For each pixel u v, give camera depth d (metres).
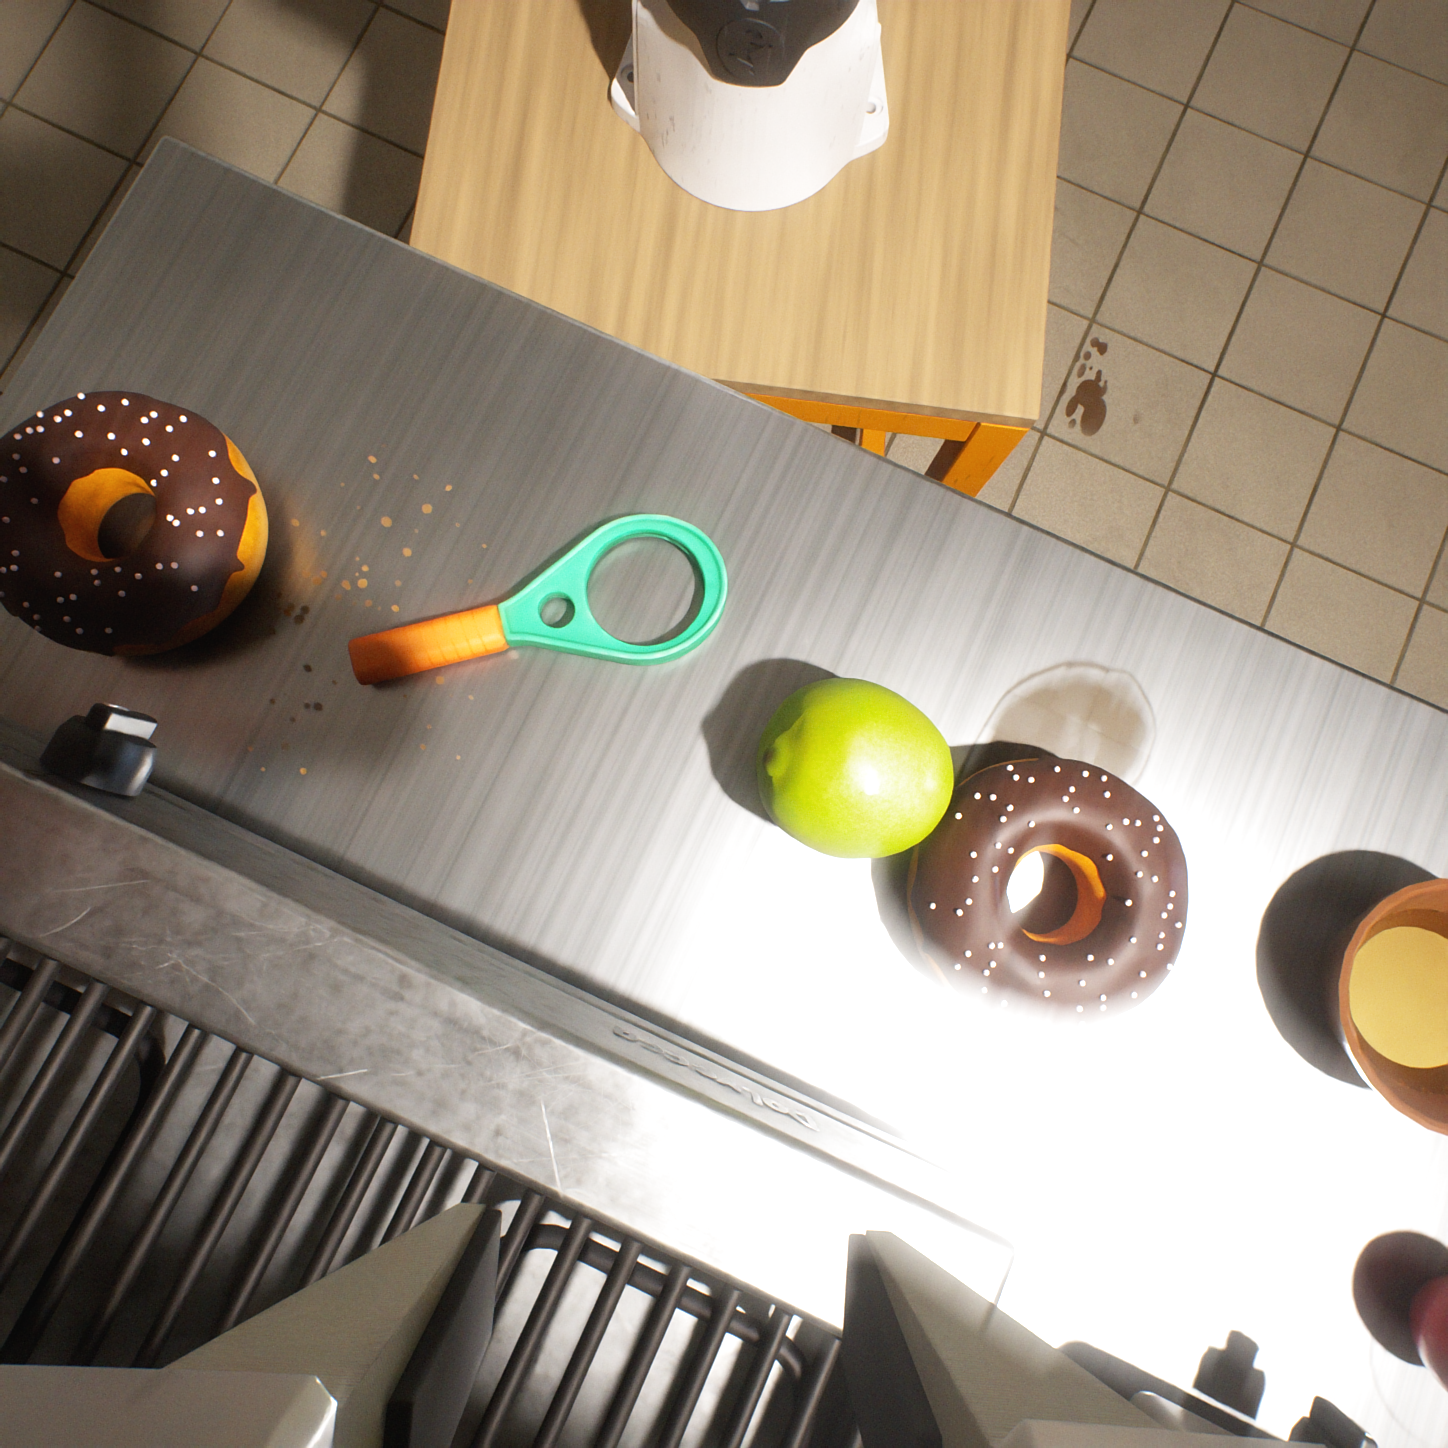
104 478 0.345
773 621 0.372
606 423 0.382
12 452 0.330
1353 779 0.370
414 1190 0.260
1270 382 1.372
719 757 0.364
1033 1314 0.338
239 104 1.385
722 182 0.583
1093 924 0.330
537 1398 0.302
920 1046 0.350
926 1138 0.346
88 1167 0.308
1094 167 1.413
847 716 0.303
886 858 0.360
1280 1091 0.352
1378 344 1.385
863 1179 0.263
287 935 0.267
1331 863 0.365
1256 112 1.434
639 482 0.379
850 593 0.375
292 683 0.363
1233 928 0.360
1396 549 1.341
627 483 0.379
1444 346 1.388
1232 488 1.346
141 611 0.328
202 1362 0.063
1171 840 0.328
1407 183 1.424
